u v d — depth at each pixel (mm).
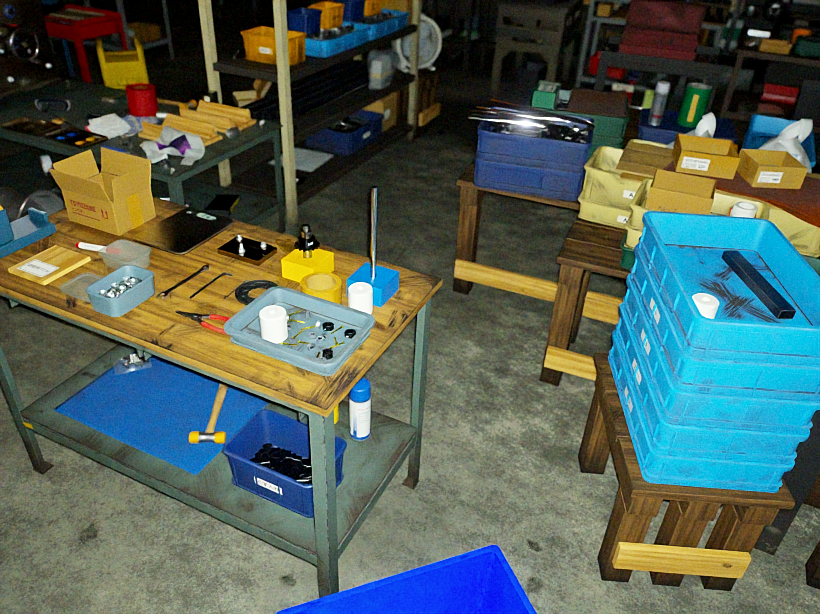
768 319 1678
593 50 6689
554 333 2680
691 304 1530
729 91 4867
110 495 2234
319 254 1862
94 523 2139
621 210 2618
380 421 2215
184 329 1639
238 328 1609
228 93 6004
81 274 1828
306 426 1977
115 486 2266
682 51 5069
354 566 2050
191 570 2015
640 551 1915
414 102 4979
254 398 2278
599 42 7216
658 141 3466
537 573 2058
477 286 3443
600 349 3036
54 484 2262
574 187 2836
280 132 3727
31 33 3443
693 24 5347
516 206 4275
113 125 3270
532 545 2142
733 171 2477
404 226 3972
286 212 4059
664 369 1668
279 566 2039
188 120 3318
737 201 2366
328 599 1588
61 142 3162
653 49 5129
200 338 1612
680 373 1591
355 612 1638
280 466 1997
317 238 3800
